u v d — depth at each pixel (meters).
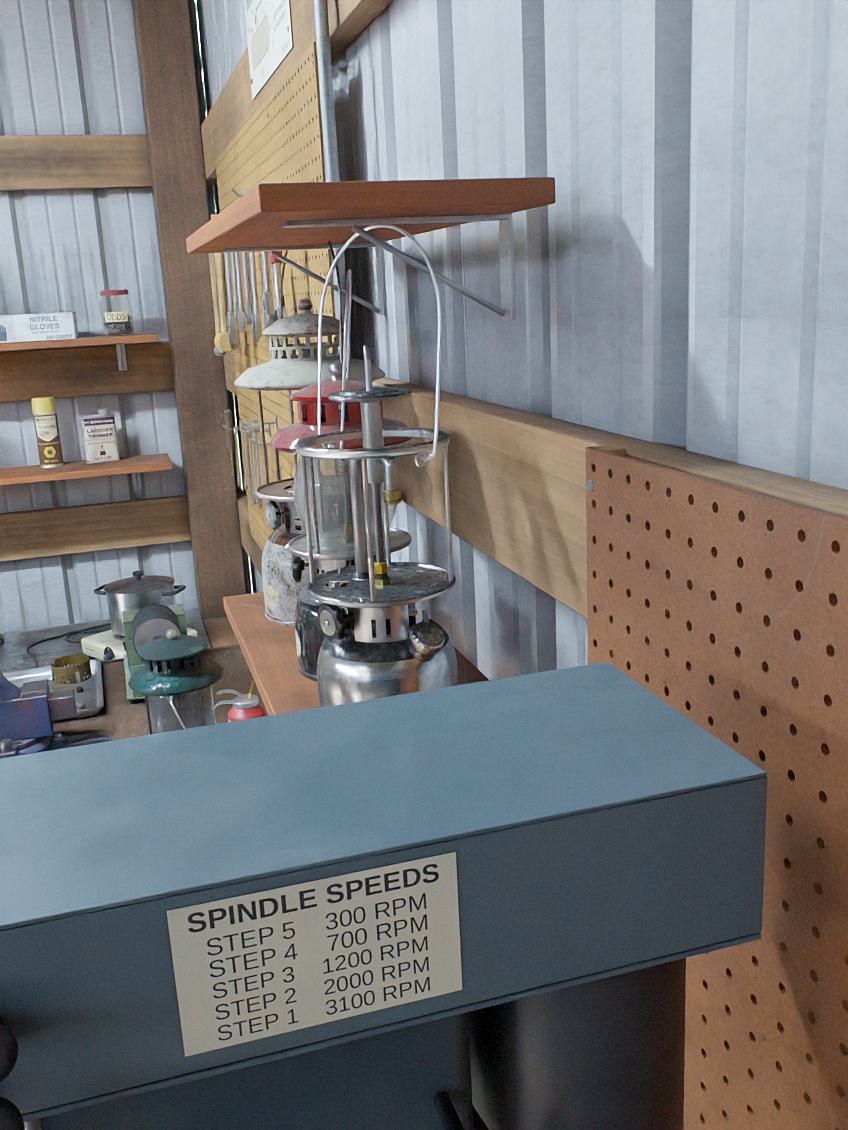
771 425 0.620
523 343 0.969
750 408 0.638
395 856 0.401
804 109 0.559
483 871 0.414
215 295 2.405
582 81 0.796
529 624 1.042
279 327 1.205
